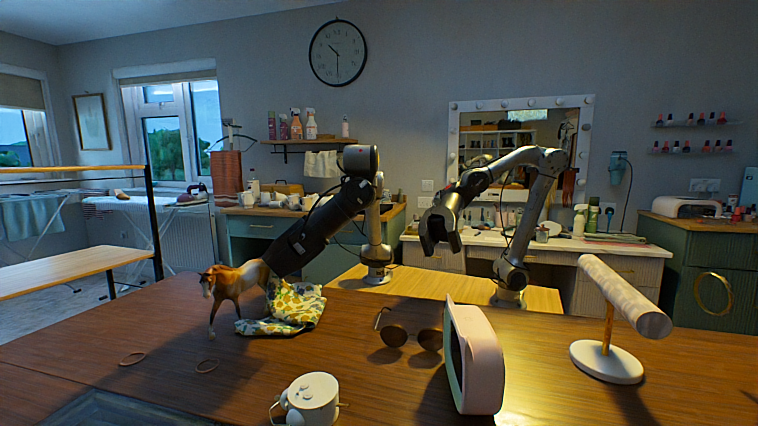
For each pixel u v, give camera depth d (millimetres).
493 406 385
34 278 1151
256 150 2717
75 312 2554
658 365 511
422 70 2237
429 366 513
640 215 1976
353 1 2290
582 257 601
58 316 2490
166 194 3076
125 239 3333
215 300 597
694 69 1826
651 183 1974
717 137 1848
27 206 2635
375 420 408
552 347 562
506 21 2046
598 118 1995
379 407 430
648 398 442
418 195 2393
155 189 3067
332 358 536
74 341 591
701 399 440
